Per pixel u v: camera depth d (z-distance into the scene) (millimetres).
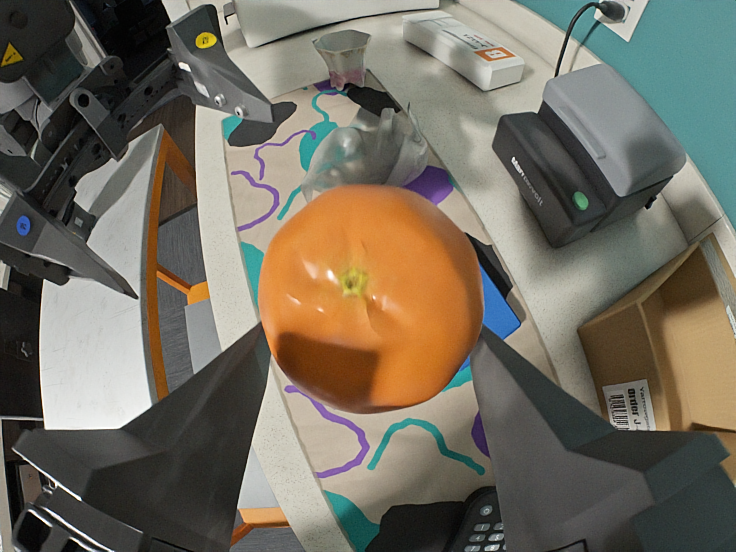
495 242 265
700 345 155
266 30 404
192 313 876
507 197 281
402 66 374
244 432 75
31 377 470
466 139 312
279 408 226
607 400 184
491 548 139
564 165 224
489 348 79
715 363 132
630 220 262
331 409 223
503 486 64
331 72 336
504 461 66
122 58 2566
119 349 291
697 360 158
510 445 64
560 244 239
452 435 207
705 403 139
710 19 92
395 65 375
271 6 362
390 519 183
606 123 183
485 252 261
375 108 338
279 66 400
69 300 325
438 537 171
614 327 173
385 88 353
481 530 148
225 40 485
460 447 203
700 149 181
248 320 255
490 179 290
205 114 372
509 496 59
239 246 282
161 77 112
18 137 92
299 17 404
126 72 2565
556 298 240
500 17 413
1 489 259
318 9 401
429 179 293
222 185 314
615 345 173
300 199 295
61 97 73
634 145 168
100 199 395
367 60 385
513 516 54
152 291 351
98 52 1100
